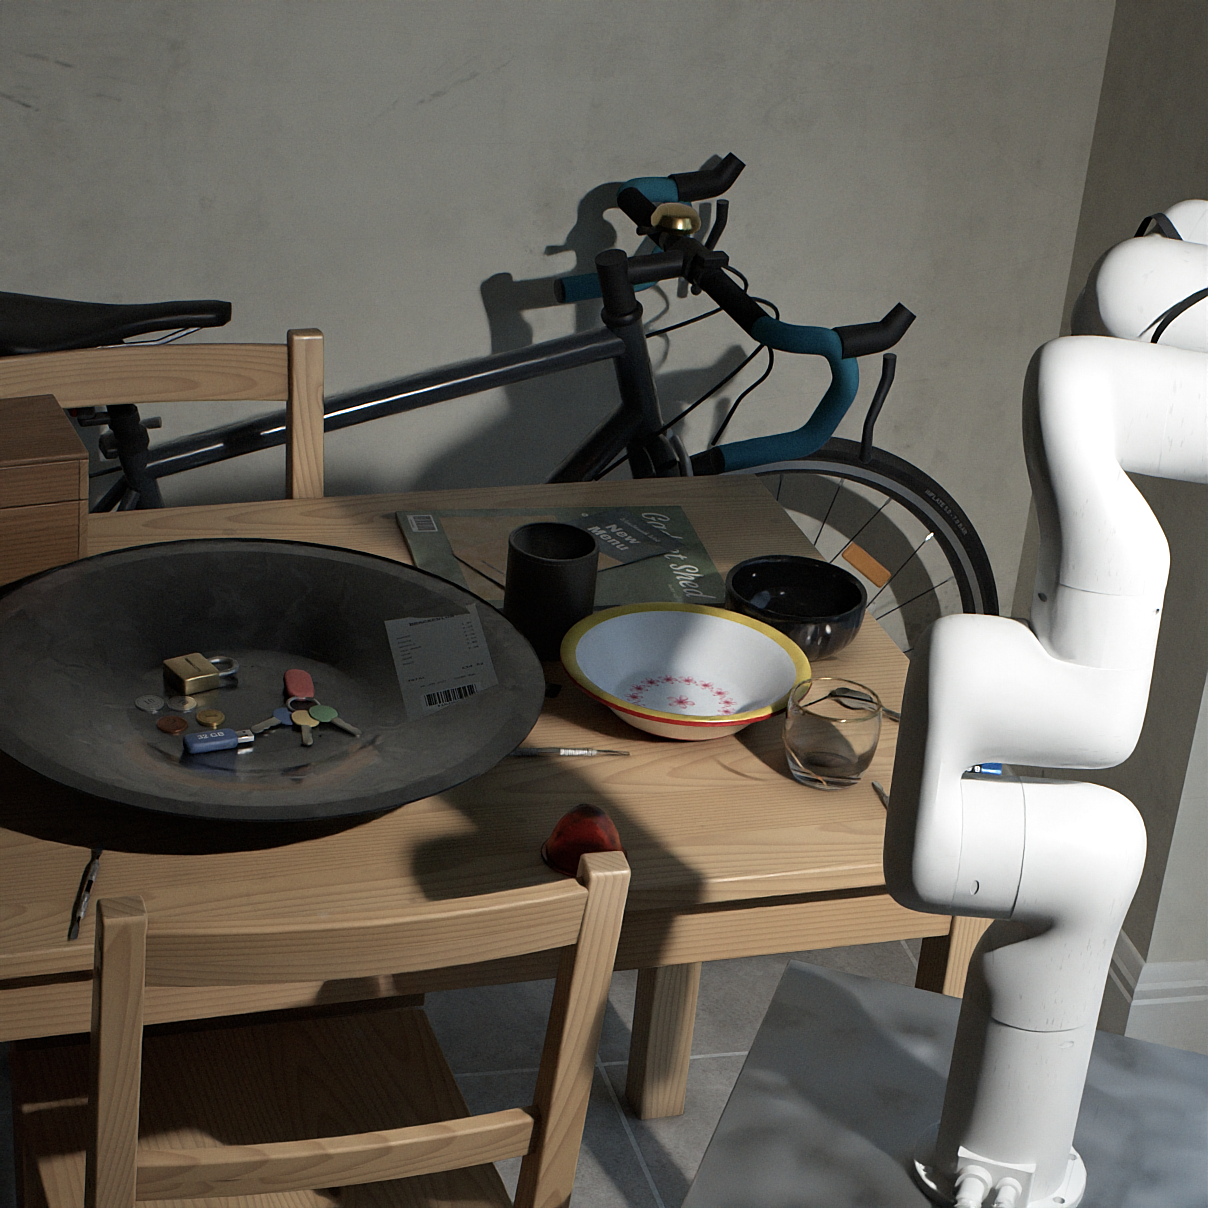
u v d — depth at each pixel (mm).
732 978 3763
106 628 2615
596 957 2262
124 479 3077
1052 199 3606
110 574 2662
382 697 2606
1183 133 3351
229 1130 2638
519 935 2211
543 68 3315
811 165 3486
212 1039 2741
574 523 2994
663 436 3297
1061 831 2055
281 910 2389
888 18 3406
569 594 2737
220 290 3348
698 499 3091
